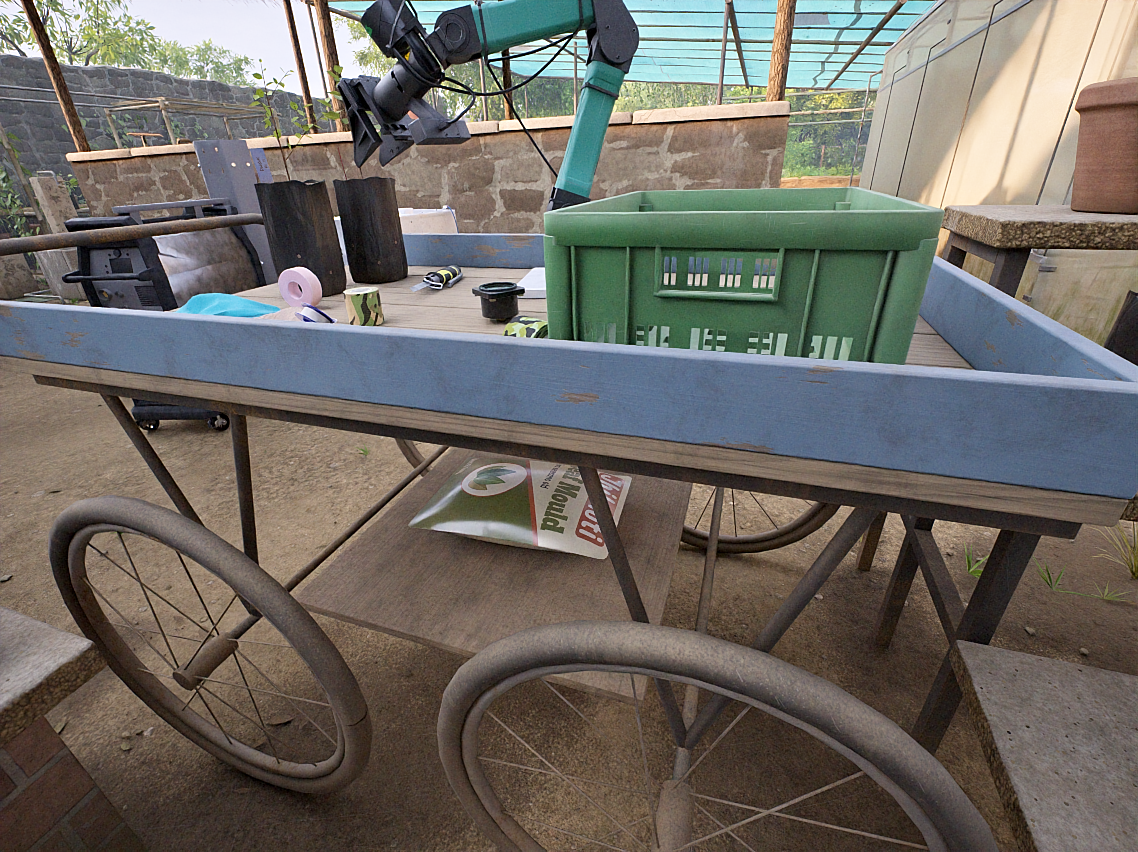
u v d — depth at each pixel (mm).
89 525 708
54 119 7305
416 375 477
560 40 837
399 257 1084
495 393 456
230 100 9691
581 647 468
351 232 1035
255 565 643
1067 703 622
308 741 983
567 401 435
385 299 939
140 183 3656
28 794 603
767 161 2373
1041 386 318
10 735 541
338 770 783
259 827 852
